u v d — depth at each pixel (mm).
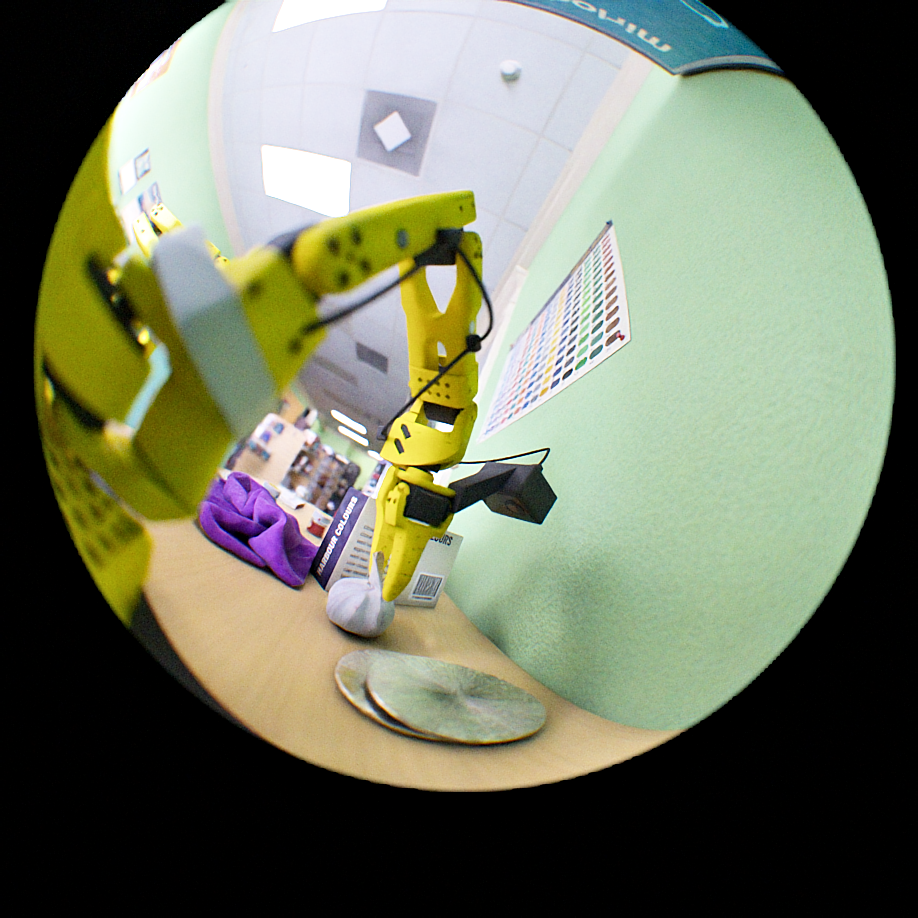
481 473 219
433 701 56
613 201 551
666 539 124
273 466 3039
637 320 292
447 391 204
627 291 343
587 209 791
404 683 67
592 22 209
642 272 318
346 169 1625
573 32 534
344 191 1794
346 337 3620
